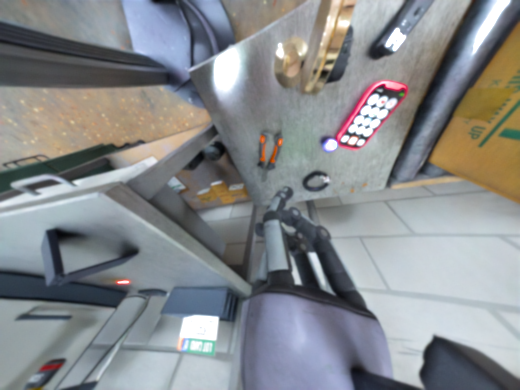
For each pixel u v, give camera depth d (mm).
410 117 338
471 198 672
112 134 1120
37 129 1166
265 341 71
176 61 662
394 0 241
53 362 415
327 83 283
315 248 129
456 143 334
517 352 404
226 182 950
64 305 533
